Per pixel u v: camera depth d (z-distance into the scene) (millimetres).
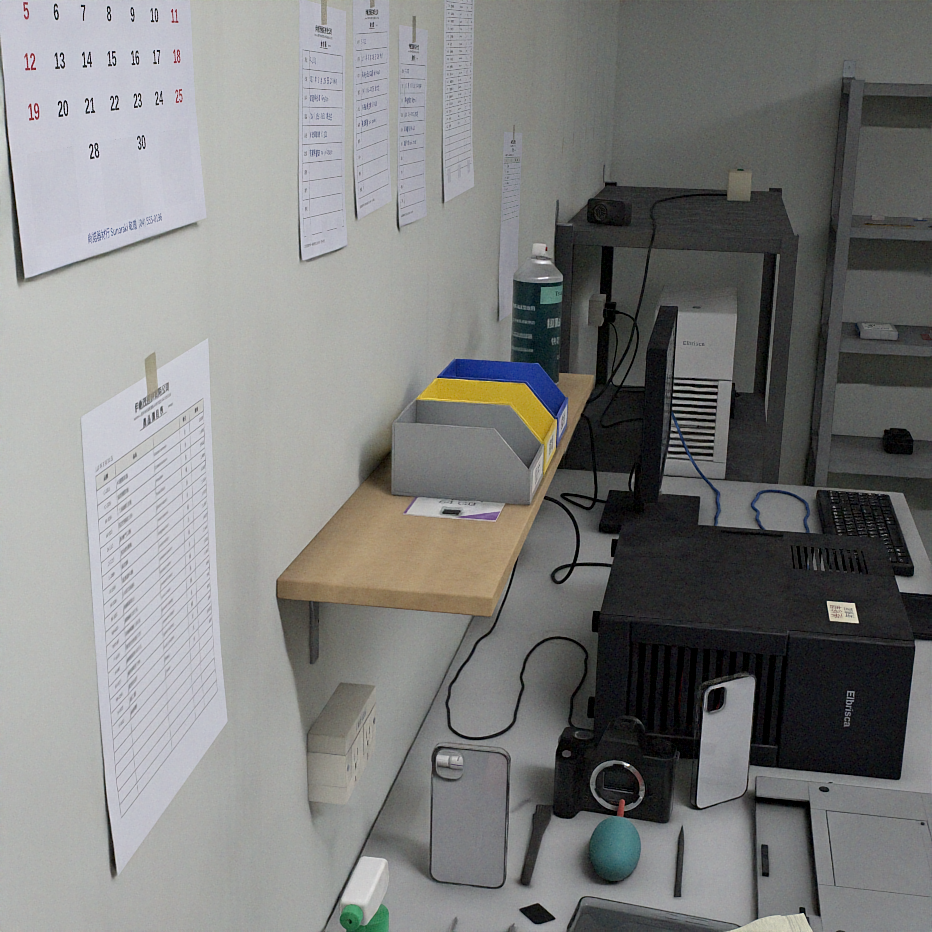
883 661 1757
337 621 1445
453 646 2150
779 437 3086
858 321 4407
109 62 826
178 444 977
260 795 1225
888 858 1565
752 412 4019
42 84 748
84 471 833
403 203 1597
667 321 2733
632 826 1582
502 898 1524
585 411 3986
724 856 1614
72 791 848
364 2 1379
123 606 903
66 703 832
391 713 1738
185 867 1052
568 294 3088
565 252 3066
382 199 1495
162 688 978
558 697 2007
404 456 1449
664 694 1847
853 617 1827
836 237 4028
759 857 1592
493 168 2207
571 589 2417
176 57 924
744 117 4313
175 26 920
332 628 1428
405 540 1329
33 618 783
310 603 1335
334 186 1318
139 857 961
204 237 1000
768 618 1819
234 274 1067
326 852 1467
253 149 1090
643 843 1637
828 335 4090
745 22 4244
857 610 1852
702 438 3305
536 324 1929
